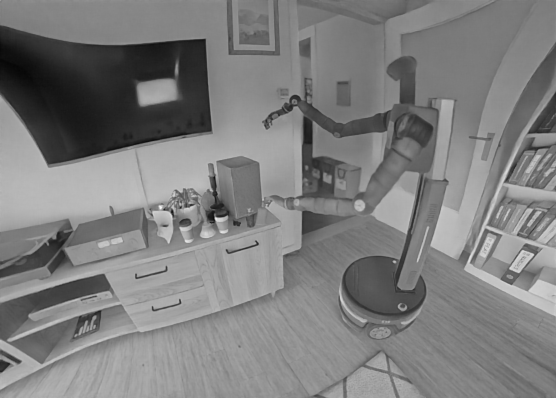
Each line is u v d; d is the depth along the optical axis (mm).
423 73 1501
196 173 1379
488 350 945
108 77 897
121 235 908
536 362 916
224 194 1318
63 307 849
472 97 1250
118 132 1023
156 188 1289
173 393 852
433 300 1288
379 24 1677
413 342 1038
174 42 986
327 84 2978
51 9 782
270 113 1321
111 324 1043
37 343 858
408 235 1077
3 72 749
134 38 928
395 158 706
